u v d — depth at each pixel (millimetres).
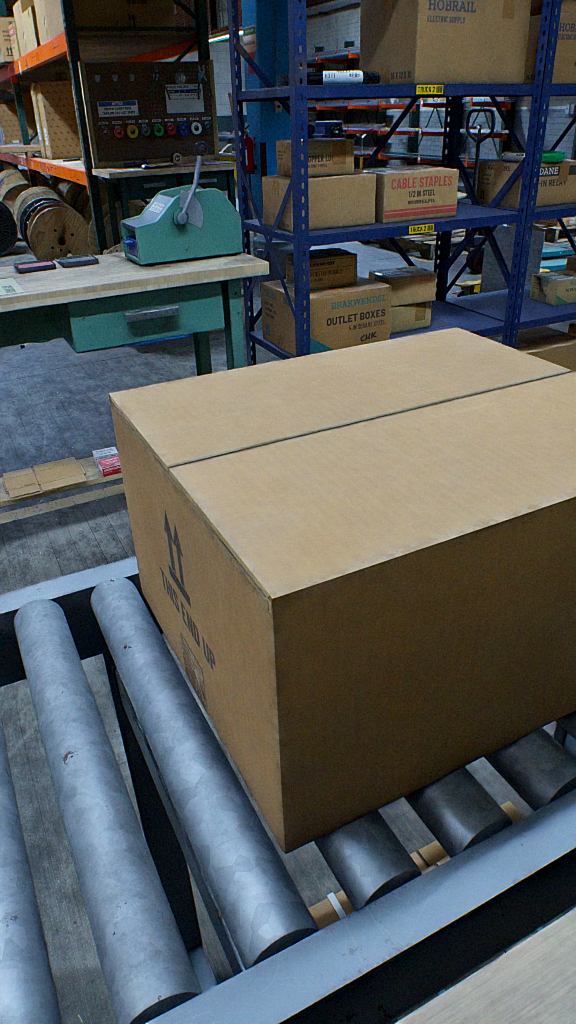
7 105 8959
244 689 400
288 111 2296
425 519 370
